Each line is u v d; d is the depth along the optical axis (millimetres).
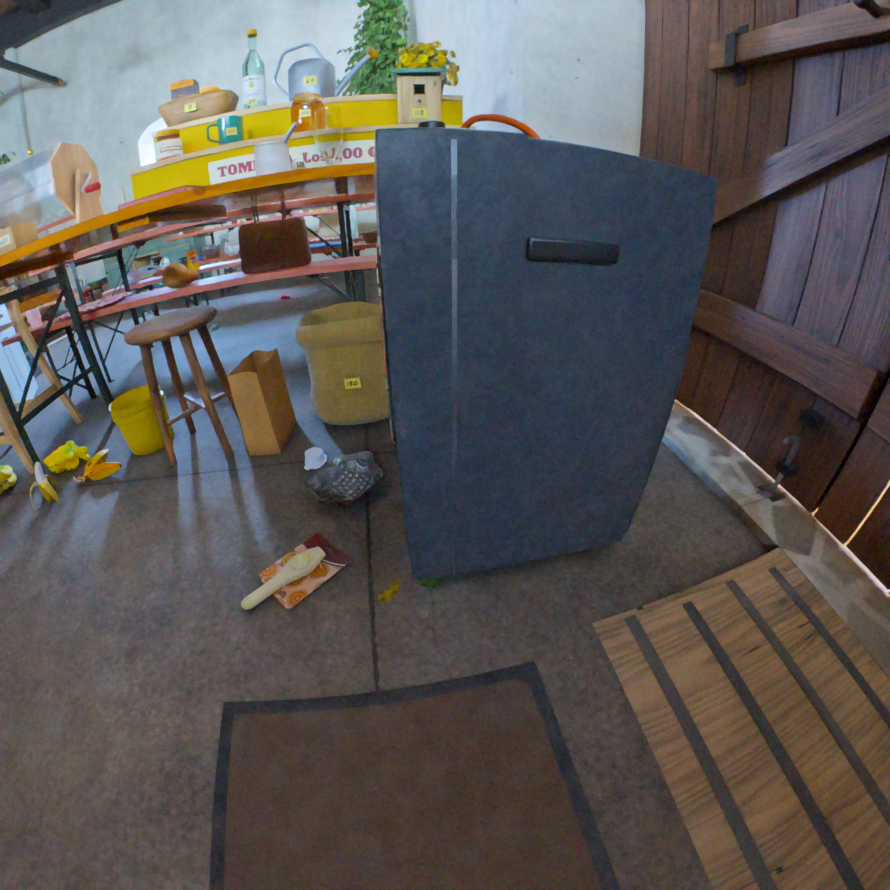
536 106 1051
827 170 529
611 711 503
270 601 686
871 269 511
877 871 172
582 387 505
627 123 1107
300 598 691
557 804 386
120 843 271
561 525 663
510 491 589
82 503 888
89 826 273
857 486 627
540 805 388
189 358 924
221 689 520
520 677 566
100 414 1394
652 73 949
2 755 299
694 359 1185
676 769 404
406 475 533
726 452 1044
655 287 437
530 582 736
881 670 407
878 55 295
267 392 1034
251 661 574
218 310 3035
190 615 637
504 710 515
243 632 621
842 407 638
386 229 351
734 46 574
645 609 653
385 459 1092
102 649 533
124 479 996
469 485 565
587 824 360
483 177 337
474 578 748
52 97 2272
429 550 632
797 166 590
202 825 330
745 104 671
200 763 408
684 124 922
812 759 343
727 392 1054
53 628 541
